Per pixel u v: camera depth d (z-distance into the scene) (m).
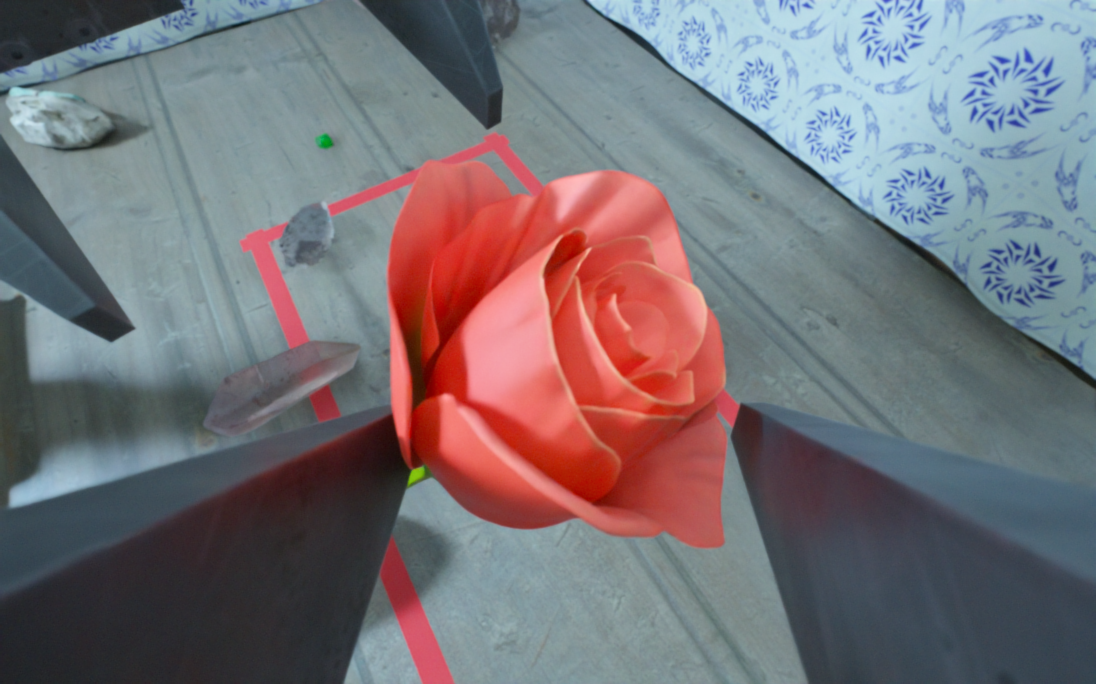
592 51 0.621
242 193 0.497
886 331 0.404
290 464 0.059
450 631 0.299
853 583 0.055
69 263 0.088
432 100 0.573
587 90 0.579
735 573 0.313
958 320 0.409
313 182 0.504
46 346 0.407
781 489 0.075
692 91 0.576
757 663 0.288
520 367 0.070
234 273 0.444
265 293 0.432
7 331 0.415
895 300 0.420
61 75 0.605
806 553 0.067
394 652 0.294
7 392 0.385
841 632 0.058
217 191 0.499
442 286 0.087
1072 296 0.362
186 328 0.414
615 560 0.318
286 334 0.410
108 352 0.403
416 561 0.319
